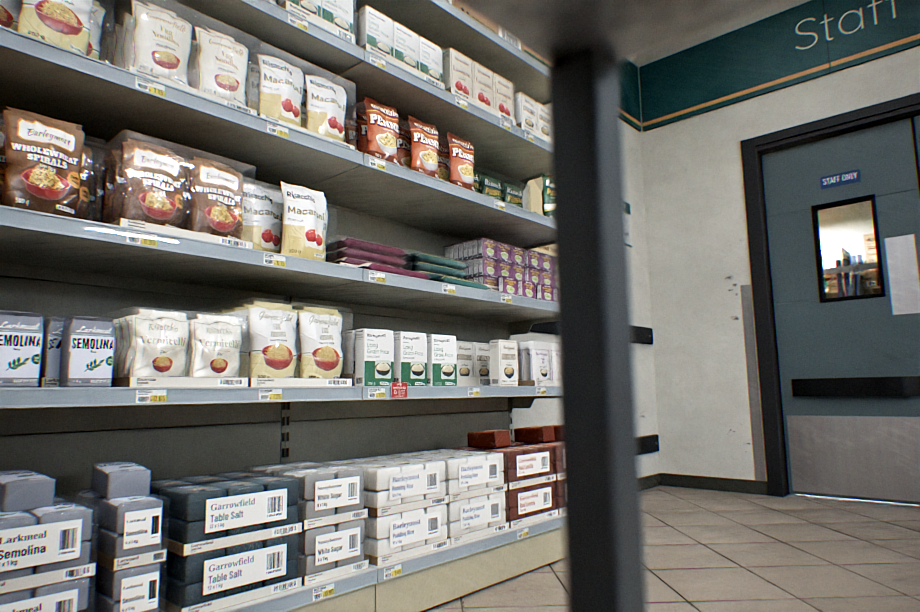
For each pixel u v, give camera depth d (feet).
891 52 11.041
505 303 7.458
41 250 4.480
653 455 13.144
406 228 8.131
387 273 6.085
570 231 0.918
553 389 8.027
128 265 5.032
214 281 5.787
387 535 5.567
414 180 6.497
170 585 4.384
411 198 7.073
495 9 0.836
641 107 14.291
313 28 5.723
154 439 5.540
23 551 3.590
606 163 0.915
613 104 0.952
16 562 3.561
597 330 0.873
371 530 5.553
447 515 6.233
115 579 3.948
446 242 8.682
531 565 6.997
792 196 12.150
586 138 0.914
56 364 4.253
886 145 11.162
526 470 7.181
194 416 5.825
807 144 12.049
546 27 0.879
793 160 12.195
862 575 6.701
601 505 0.845
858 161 11.438
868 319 11.115
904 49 10.920
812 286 11.772
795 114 12.076
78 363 4.076
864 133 11.412
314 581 4.970
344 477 5.316
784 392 11.939
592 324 0.880
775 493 11.677
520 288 7.882
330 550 5.105
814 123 11.782
